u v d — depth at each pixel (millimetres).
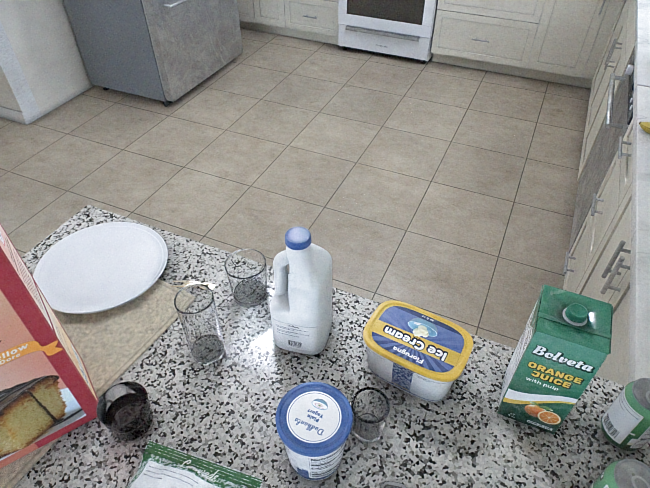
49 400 739
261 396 851
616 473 639
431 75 3808
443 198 2715
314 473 724
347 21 3943
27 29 3132
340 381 871
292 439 674
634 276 1065
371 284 2264
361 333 945
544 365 704
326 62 3992
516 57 3640
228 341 934
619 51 2561
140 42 3183
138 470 748
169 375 882
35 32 3185
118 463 770
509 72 3798
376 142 3128
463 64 3906
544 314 688
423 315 860
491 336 2052
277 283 851
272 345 927
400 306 875
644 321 967
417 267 2340
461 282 2269
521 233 2506
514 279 2280
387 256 2394
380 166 2938
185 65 3395
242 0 4280
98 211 1214
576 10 3298
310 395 721
